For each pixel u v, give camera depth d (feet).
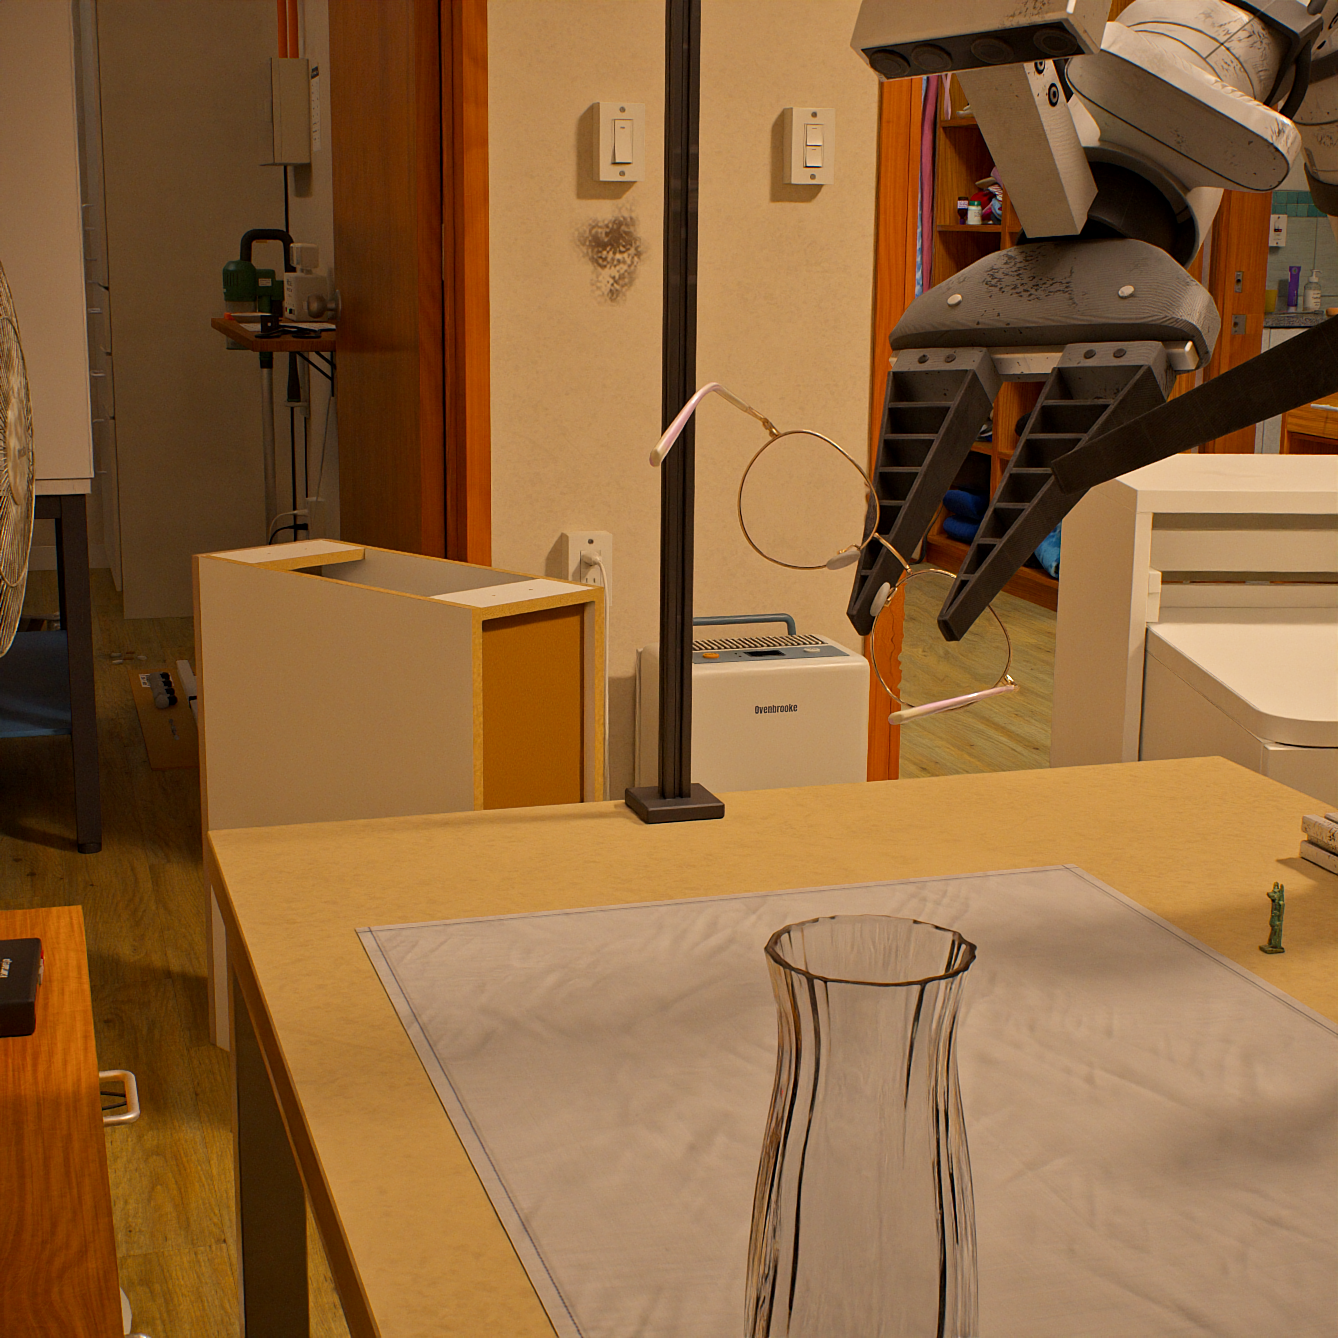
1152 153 2.600
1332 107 3.945
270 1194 4.968
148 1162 8.804
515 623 8.612
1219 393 1.937
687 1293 2.830
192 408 20.288
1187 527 8.633
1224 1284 2.870
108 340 19.939
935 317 2.667
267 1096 4.916
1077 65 2.543
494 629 8.530
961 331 2.637
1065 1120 3.388
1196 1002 3.907
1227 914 4.414
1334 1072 3.591
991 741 16.078
